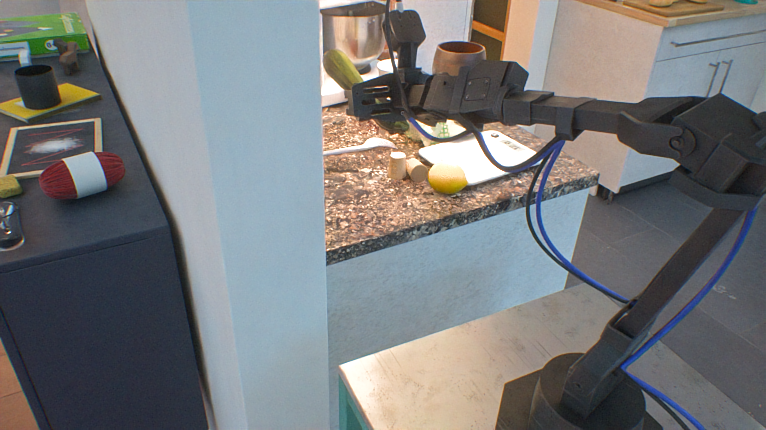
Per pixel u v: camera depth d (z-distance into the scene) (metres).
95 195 1.183
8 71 1.765
